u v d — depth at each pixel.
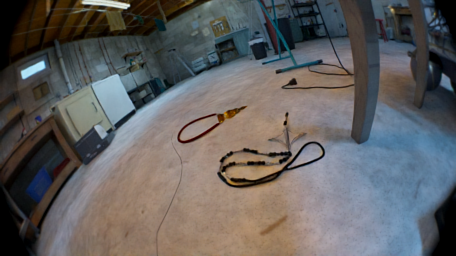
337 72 0.567
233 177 0.278
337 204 0.148
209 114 0.664
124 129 1.422
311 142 0.277
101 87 1.573
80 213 0.283
